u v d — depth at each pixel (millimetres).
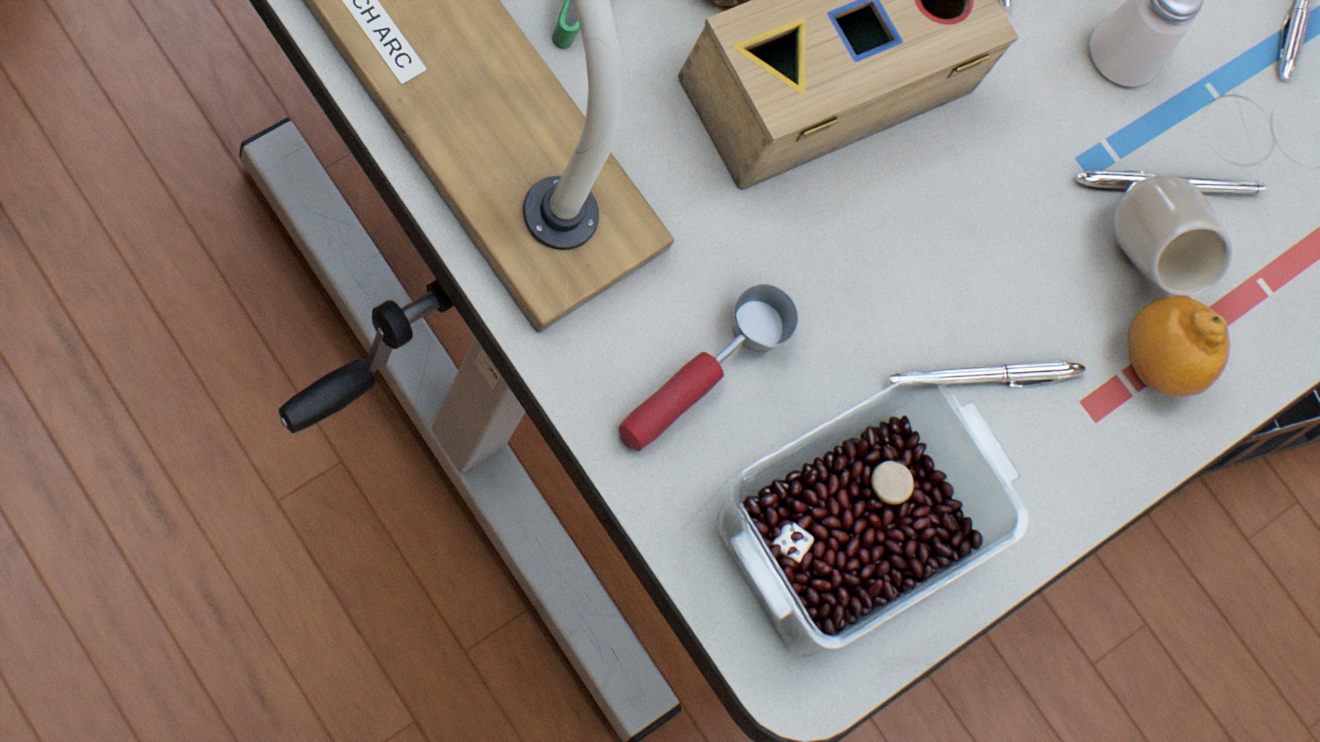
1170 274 1788
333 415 2441
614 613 2346
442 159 1734
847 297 1763
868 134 1813
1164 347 1727
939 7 1843
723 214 1774
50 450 2378
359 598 2369
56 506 2356
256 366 2449
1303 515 2577
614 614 2346
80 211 2486
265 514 2387
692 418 1704
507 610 2389
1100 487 1735
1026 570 1699
